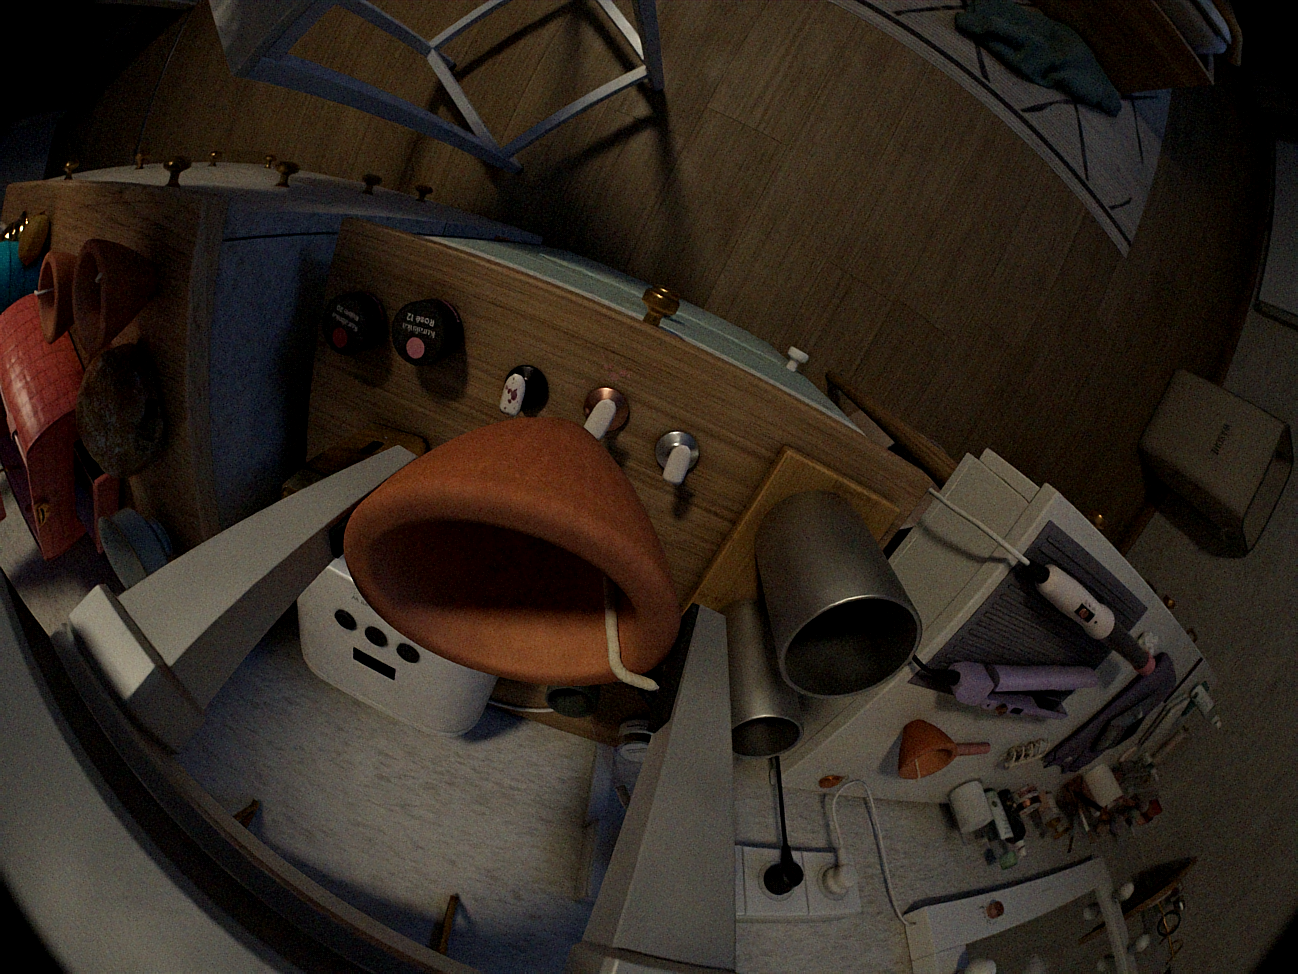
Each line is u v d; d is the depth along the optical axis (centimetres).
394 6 55.1
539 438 8.7
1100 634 32.9
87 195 9.9
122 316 12.8
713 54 67.1
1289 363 43.7
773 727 29.6
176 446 21.2
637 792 7.5
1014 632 38.4
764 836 47.8
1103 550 33.5
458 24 53.4
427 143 76.9
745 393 29.0
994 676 38.9
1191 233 61.8
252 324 23.9
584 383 29.1
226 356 22.5
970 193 76.4
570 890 34.5
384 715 41.0
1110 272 77.6
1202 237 60.6
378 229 24.0
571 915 32.2
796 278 91.3
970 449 107.5
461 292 26.3
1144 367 88.3
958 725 46.8
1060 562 33.9
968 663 39.8
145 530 22.1
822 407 43.1
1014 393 98.8
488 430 8.9
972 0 46.4
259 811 25.2
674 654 9.7
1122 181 62.7
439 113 73.3
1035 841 58.1
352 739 36.9
